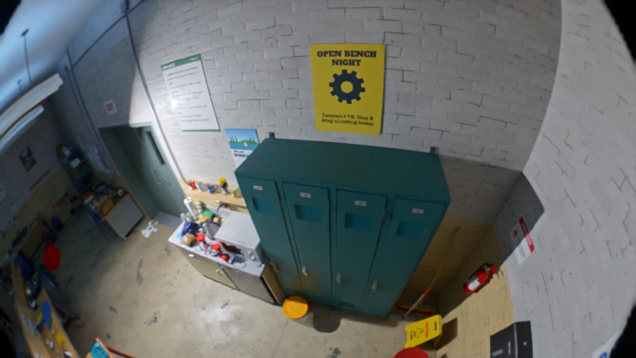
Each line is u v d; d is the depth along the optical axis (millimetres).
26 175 2418
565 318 411
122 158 2962
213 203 2436
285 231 1498
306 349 1992
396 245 1252
